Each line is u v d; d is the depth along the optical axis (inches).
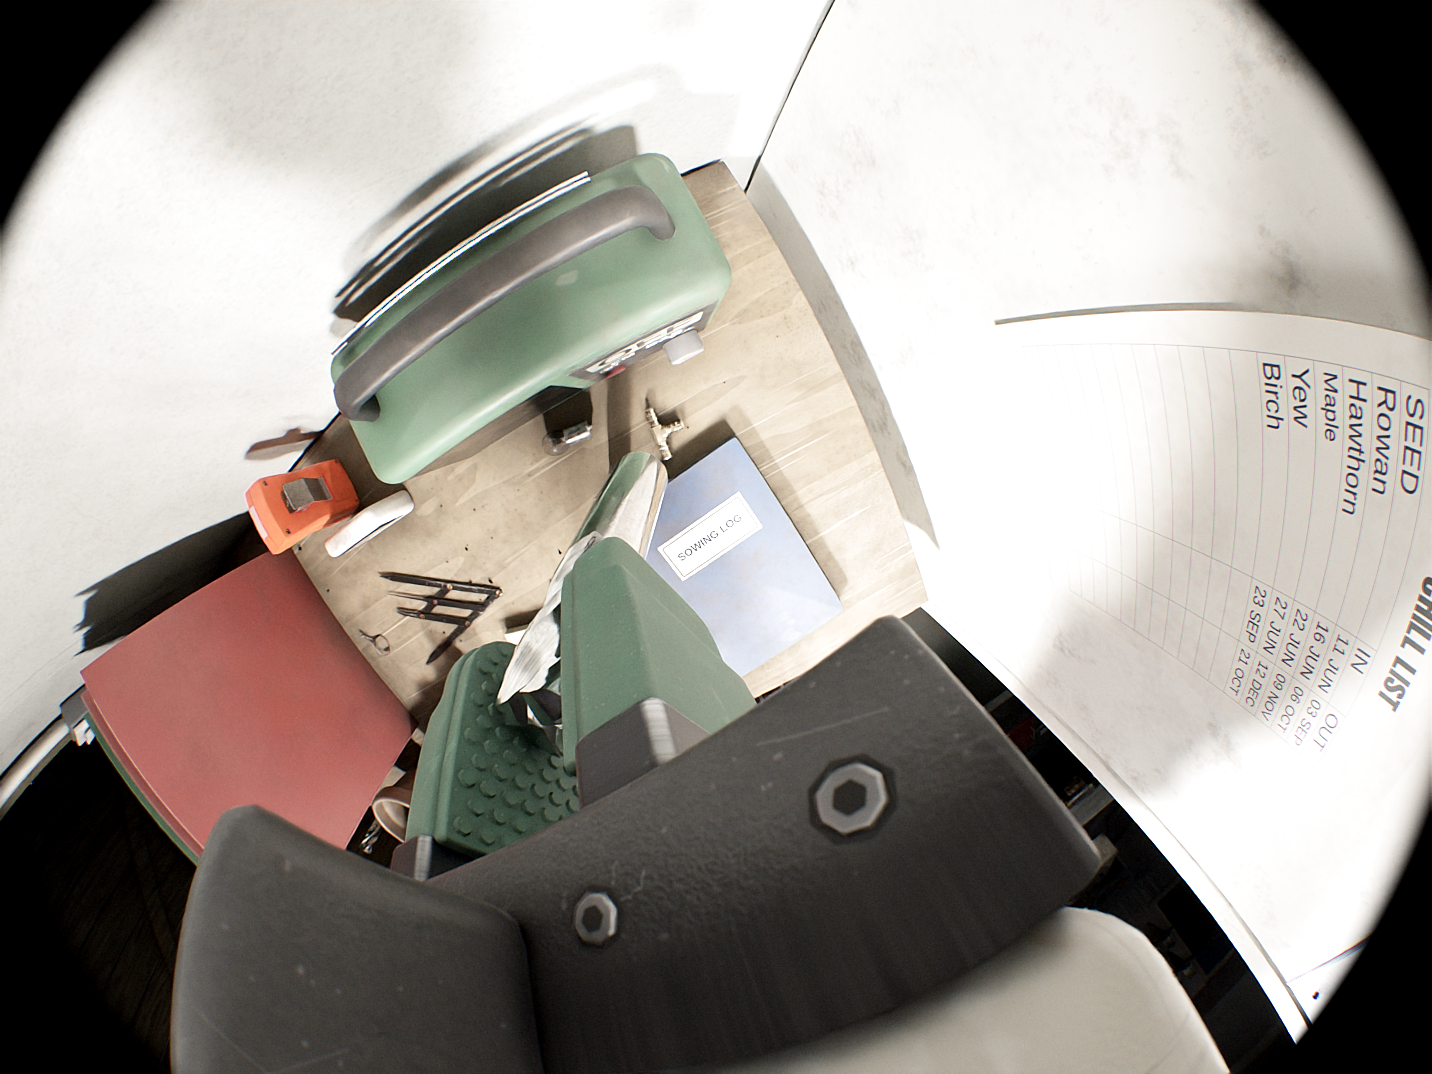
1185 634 5.68
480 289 6.56
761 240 13.28
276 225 4.08
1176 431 4.63
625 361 12.22
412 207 6.75
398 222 6.90
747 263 13.53
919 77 4.92
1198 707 5.48
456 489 15.11
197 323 4.07
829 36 5.61
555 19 3.60
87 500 3.10
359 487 14.60
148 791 4.63
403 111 3.94
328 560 15.37
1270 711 3.10
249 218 3.37
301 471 11.66
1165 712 6.78
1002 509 12.30
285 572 14.11
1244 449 3.21
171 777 5.19
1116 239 3.94
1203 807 5.05
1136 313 4.37
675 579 16.36
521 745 2.77
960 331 9.85
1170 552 5.72
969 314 9.08
